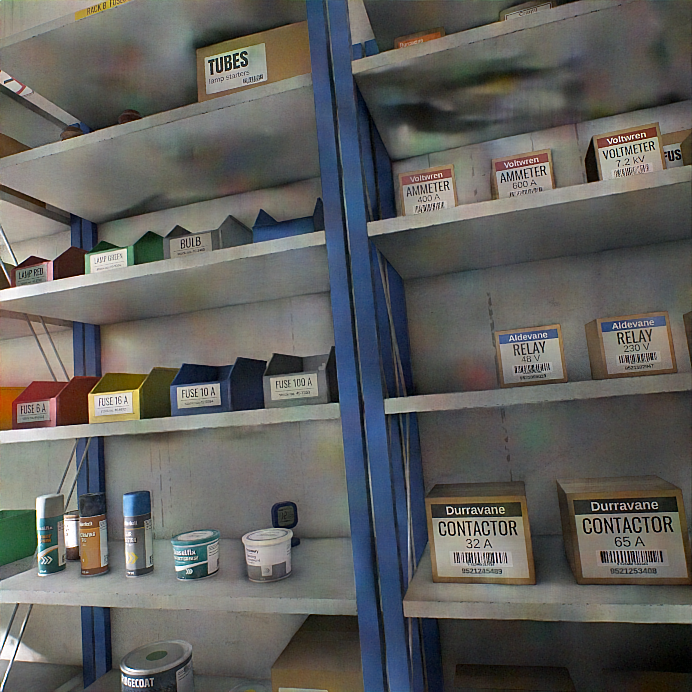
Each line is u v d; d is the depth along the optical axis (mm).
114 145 1295
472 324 1419
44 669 1654
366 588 988
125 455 1695
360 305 1043
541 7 1097
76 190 1525
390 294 1453
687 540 923
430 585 1032
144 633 1617
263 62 1252
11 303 1345
